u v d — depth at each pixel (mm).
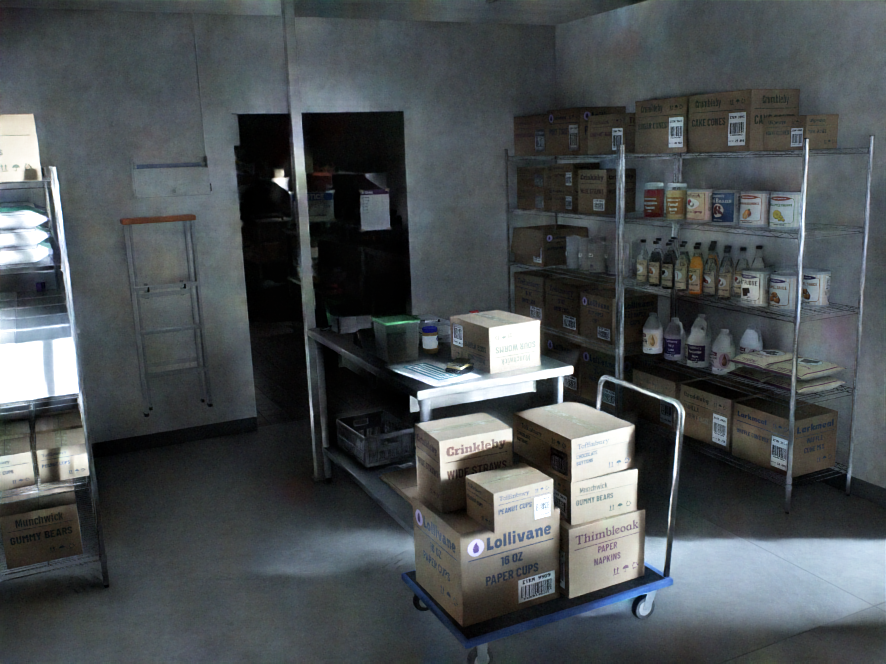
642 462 5045
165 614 3551
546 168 6017
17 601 3703
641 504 4458
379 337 4456
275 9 5242
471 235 6371
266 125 14065
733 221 4526
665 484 4708
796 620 3334
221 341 5695
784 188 4640
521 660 3140
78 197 5168
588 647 3206
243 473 5108
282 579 3809
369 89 5839
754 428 4493
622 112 5628
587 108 5509
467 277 6417
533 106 6411
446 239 6287
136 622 3498
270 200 14423
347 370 7453
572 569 3213
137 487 4950
